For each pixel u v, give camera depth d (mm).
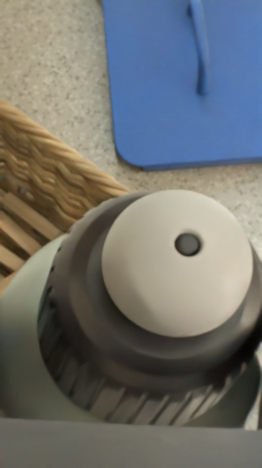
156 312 105
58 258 120
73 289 116
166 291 104
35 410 136
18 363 137
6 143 628
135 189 673
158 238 105
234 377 118
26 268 147
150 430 68
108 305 114
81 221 122
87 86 701
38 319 133
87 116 693
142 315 106
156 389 114
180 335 108
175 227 106
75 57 710
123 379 114
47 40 715
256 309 118
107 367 114
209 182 674
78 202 630
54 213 659
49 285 120
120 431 67
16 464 57
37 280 142
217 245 106
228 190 672
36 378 135
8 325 141
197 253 107
